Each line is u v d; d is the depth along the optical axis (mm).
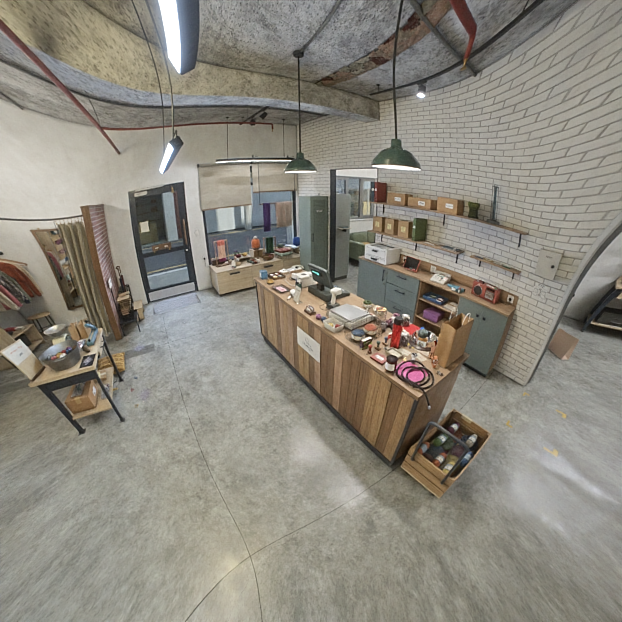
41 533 1290
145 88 1678
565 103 1595
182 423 2187
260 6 1339
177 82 1777
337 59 1855
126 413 2179
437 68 1881
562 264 1800
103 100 2324
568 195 1655
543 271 1926
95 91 1684
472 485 1470
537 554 1167
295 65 1983
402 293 3405
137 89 1656
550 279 1878
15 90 2417
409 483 1616
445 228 2967
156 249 4414
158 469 1668
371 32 1510
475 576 1082
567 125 1598
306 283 2851
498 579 1085
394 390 1560
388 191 3557
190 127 3801
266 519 1397
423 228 3165
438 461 1438
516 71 1744
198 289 5184
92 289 2911
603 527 1300
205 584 1059
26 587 1155
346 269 5665
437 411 1830
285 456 1939
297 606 996
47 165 2885
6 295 2610
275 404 2487
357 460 1883
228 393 2609
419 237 3198
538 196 1825
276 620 972
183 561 1128
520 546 1179
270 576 1076
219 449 1964
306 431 2184
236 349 3342
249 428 2202
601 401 2074
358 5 1336
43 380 1534
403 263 3700
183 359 3113
